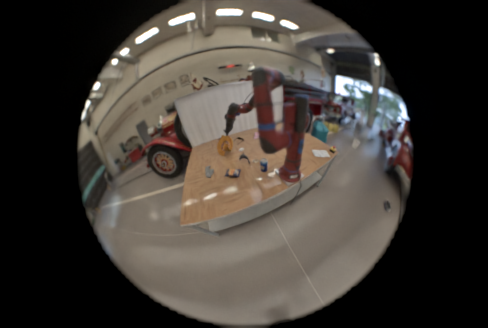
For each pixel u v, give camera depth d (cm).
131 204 124.5
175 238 88.0
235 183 77.2
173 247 74.7
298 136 49.3
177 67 251.5
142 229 81.6
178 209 132.5
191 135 137.5
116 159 281.6
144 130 354.8
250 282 44.2
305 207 111.0
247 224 109.6
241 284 42.3
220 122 144.0
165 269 38.3
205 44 221.8
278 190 65.6
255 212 102.4
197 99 110.4
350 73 263.2
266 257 69.8
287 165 64.6
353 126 330.8
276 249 75.8
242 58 331.7
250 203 61.1
